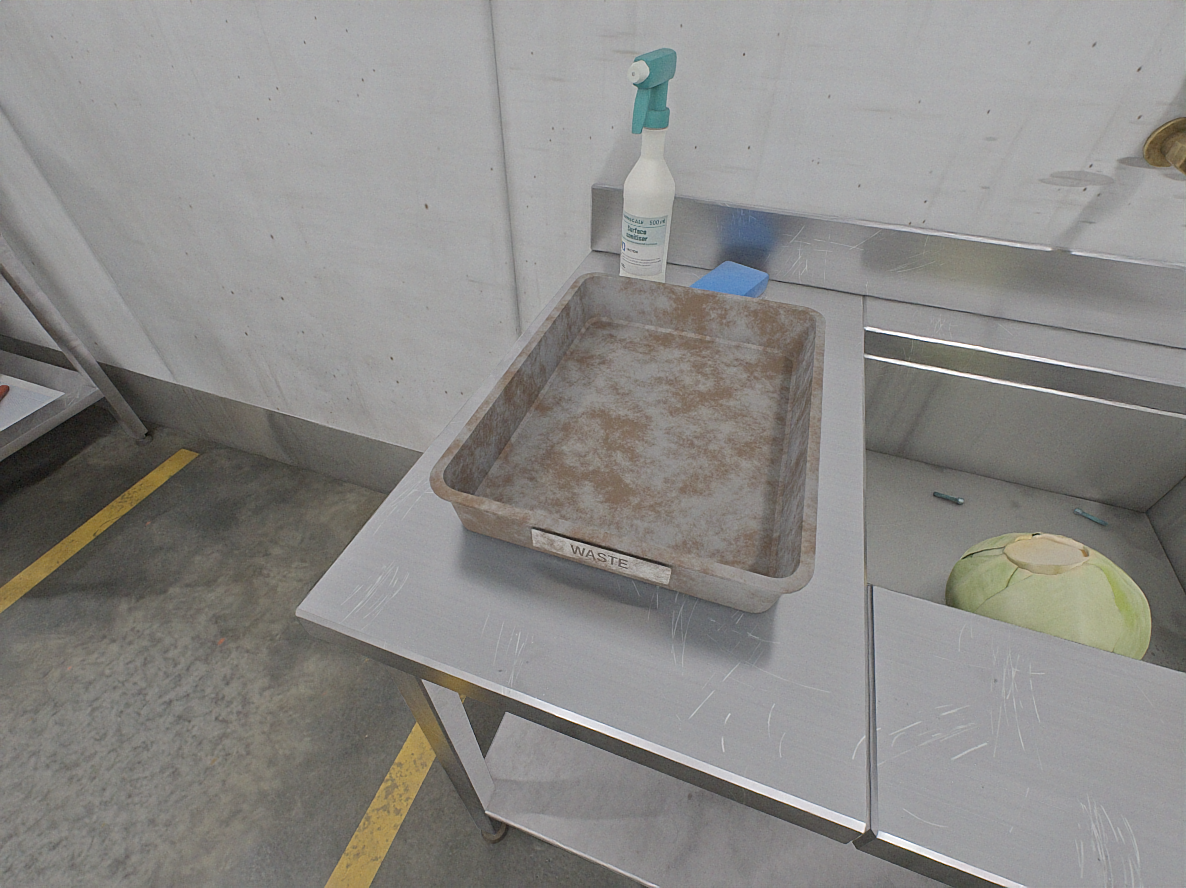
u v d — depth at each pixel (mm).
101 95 1030
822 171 715
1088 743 354
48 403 1569
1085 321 708
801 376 594
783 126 697
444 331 1132
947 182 678
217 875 991
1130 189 624
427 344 1174
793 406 582
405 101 841
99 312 1529
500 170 863
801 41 636
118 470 1709
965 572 580
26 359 1722
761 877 821
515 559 451
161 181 1123
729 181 761
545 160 828
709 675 383
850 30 616
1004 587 532
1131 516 751
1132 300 676
